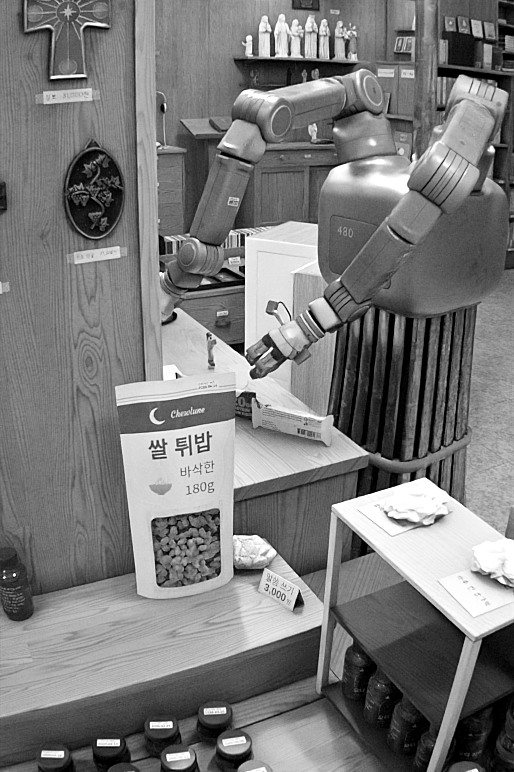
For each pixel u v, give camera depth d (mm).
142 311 986
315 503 1278
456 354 1615
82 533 1074
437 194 1103
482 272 1508
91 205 898
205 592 1093
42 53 801
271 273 3261
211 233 1391
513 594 727
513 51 7129
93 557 1098
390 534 840
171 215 6044
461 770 713
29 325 925
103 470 1051
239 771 839
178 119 6205
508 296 4989
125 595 1082
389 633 903
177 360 1676
